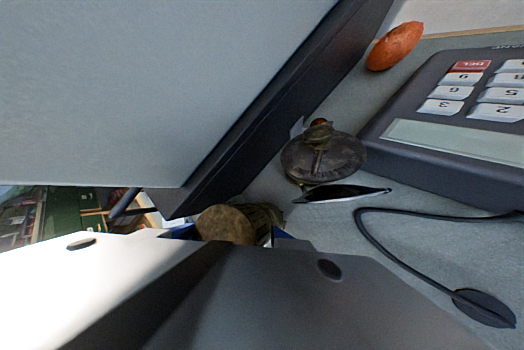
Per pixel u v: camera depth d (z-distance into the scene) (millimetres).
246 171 139
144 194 288
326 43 87
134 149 54
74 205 979
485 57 97
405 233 107
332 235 127
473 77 86
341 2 83
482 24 564
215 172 95
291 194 155
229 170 109
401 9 628
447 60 105
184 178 88
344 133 67
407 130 80
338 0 82
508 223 88
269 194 166
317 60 93
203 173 90
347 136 66
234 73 63
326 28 82
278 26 63
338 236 125
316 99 147
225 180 116
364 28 114
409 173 91
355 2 80
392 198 117
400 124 84
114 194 1502
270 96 85
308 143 62
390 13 655
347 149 62
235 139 87
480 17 552
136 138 52
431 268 96
